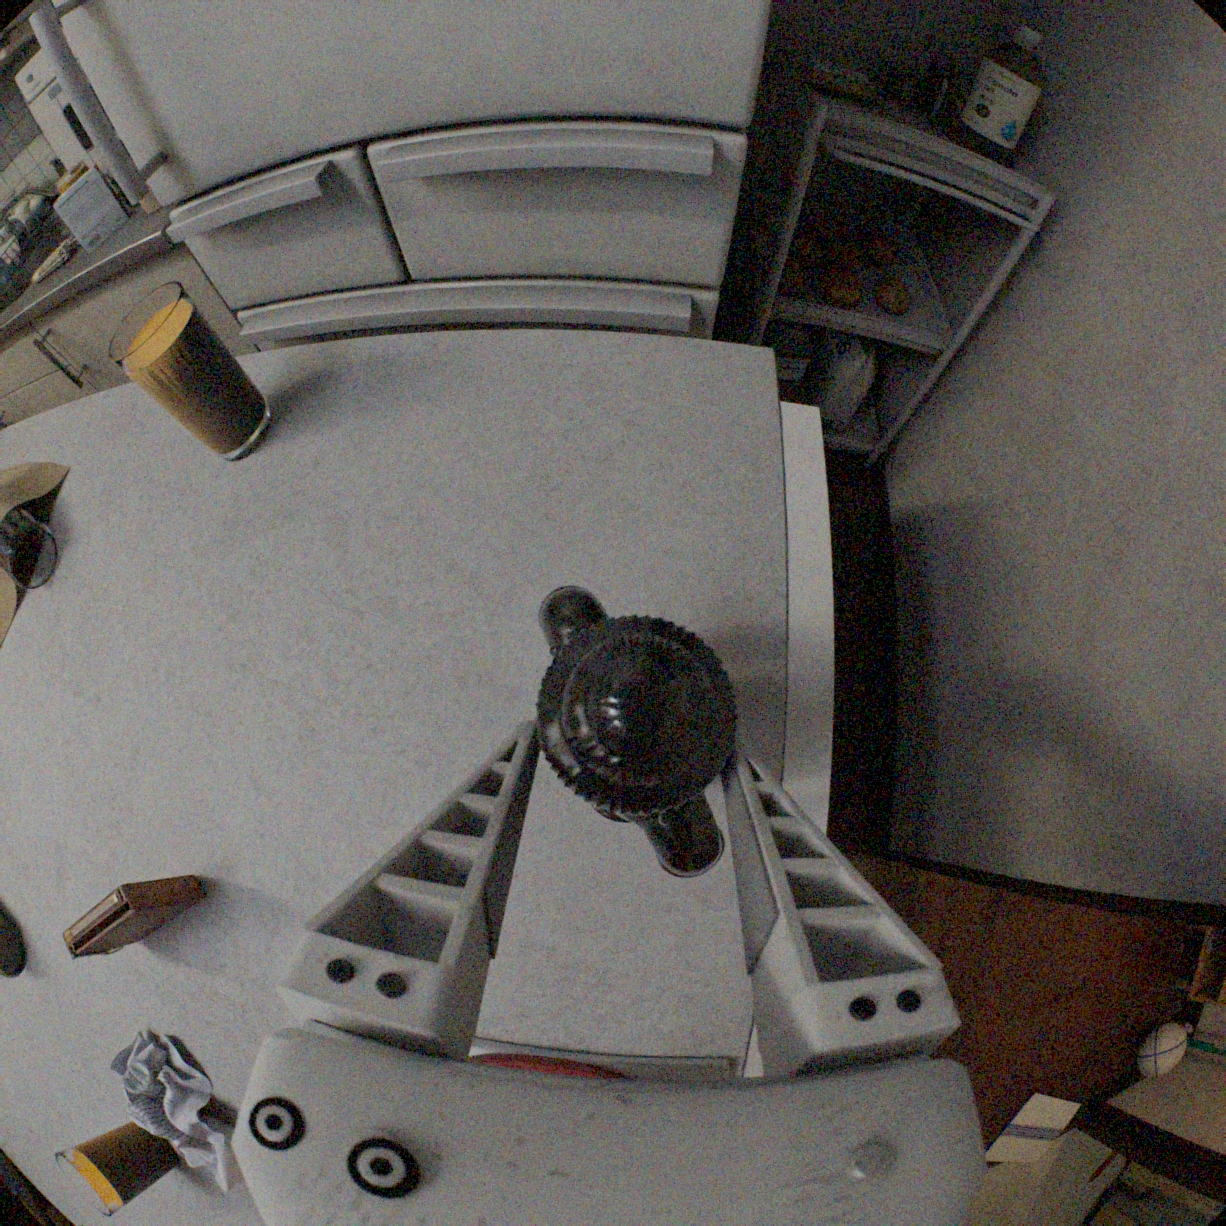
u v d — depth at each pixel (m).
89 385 0.675
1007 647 0.674
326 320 0.512
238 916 0.272
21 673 0.312
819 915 0.084
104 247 0.404
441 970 0.068
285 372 0.380
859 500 1.206
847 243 0.779
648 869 0.287
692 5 0.196
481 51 0.241
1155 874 0.308
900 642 1.045
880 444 1.071
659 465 0.349
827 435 1.106
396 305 0.510
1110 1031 0.792
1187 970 0.797
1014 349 0.626
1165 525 0.361
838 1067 0.060
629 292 0.507
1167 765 0.333
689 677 0.118
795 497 0.347
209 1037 0.242
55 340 0.520
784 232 0.612
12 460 0.385
